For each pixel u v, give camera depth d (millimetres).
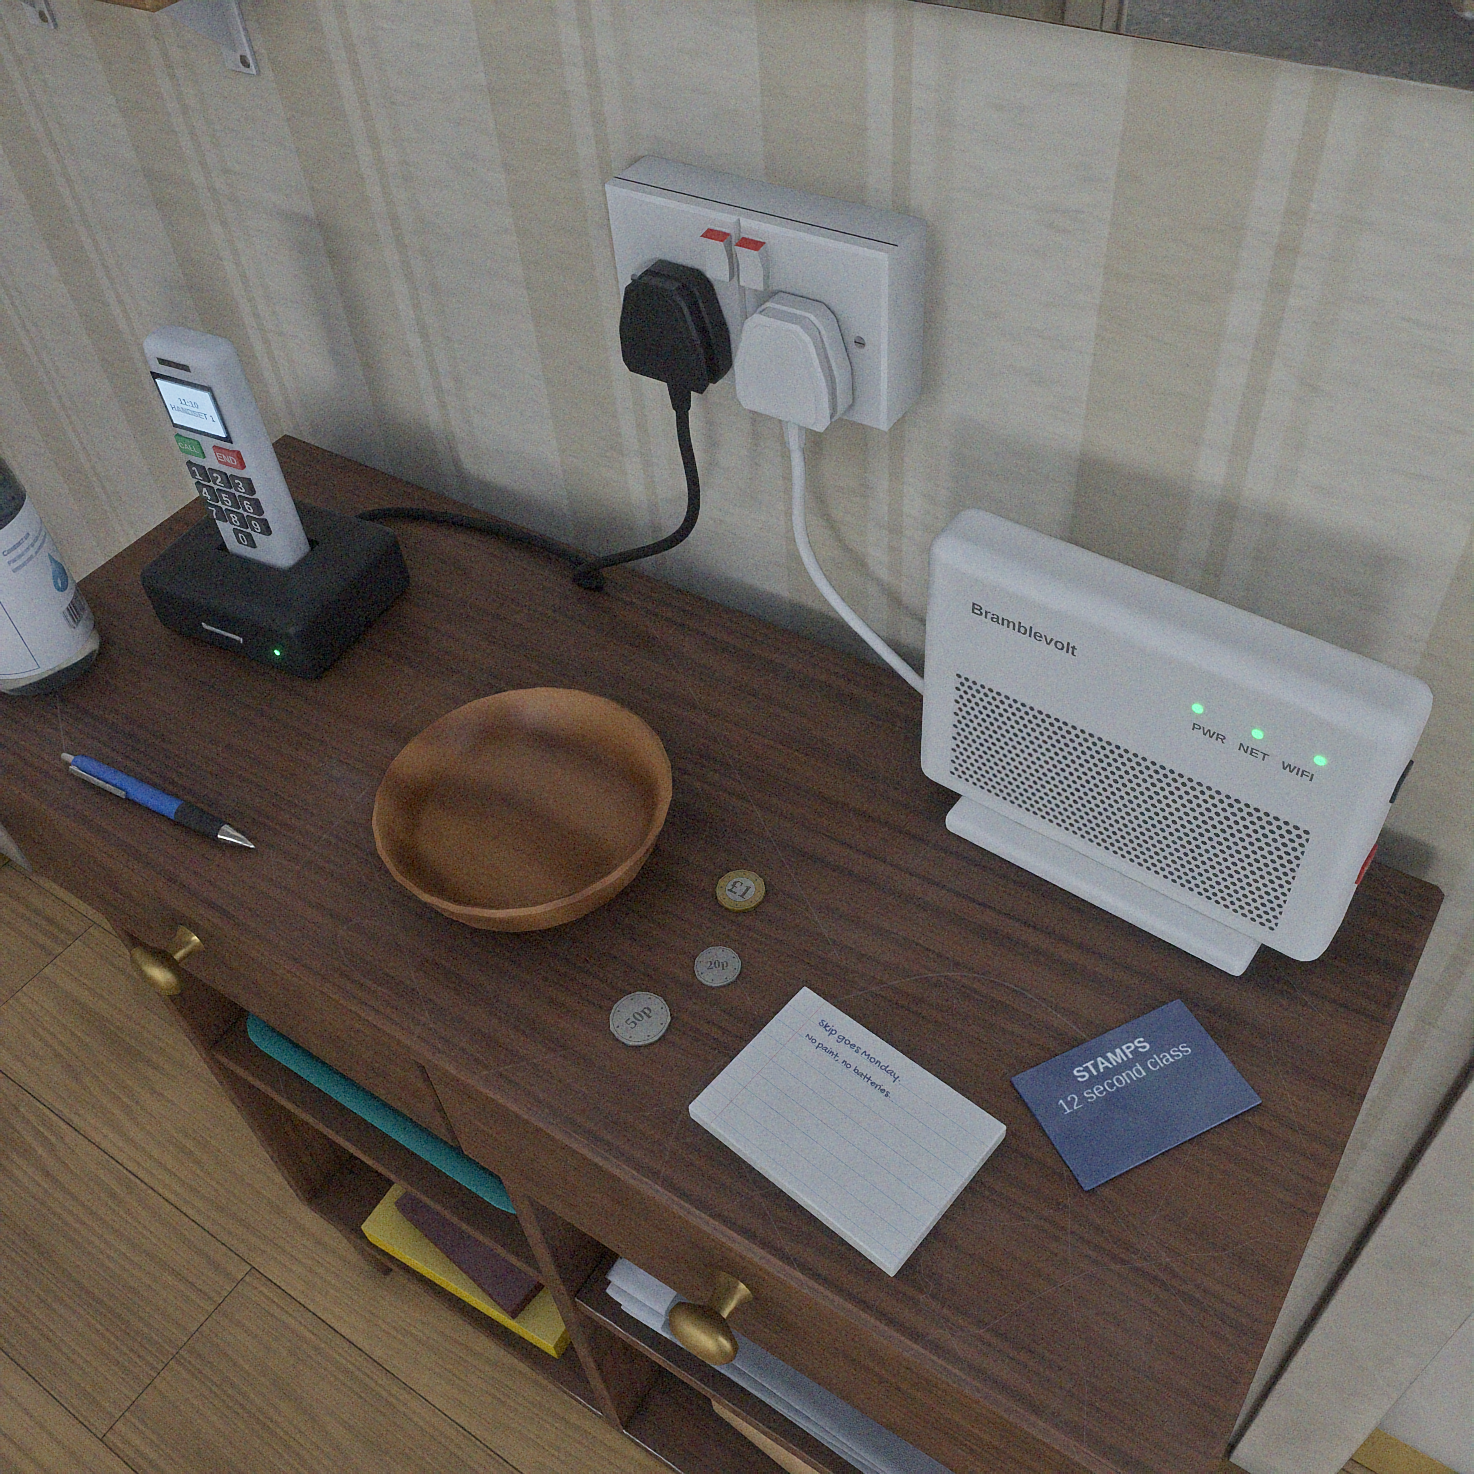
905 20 528
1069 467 622
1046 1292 514
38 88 885
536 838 674
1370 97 454
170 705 765
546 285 737
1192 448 579
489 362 807
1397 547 555
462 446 878
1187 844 581
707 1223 543
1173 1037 580
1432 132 451
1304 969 600
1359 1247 888
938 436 653
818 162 592
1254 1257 517
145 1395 1291
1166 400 572
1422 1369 919
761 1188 549
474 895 645
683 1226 556
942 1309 512
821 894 646
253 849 689
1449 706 590
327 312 866
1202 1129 551
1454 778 612
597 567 791
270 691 767
